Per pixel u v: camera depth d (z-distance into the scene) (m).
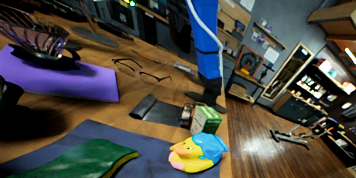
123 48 0.522
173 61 0.698
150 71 0.489
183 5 0.338
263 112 3.372
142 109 0.295
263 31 2.134
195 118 0.290
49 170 0.148
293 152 2.405
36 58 0.248
